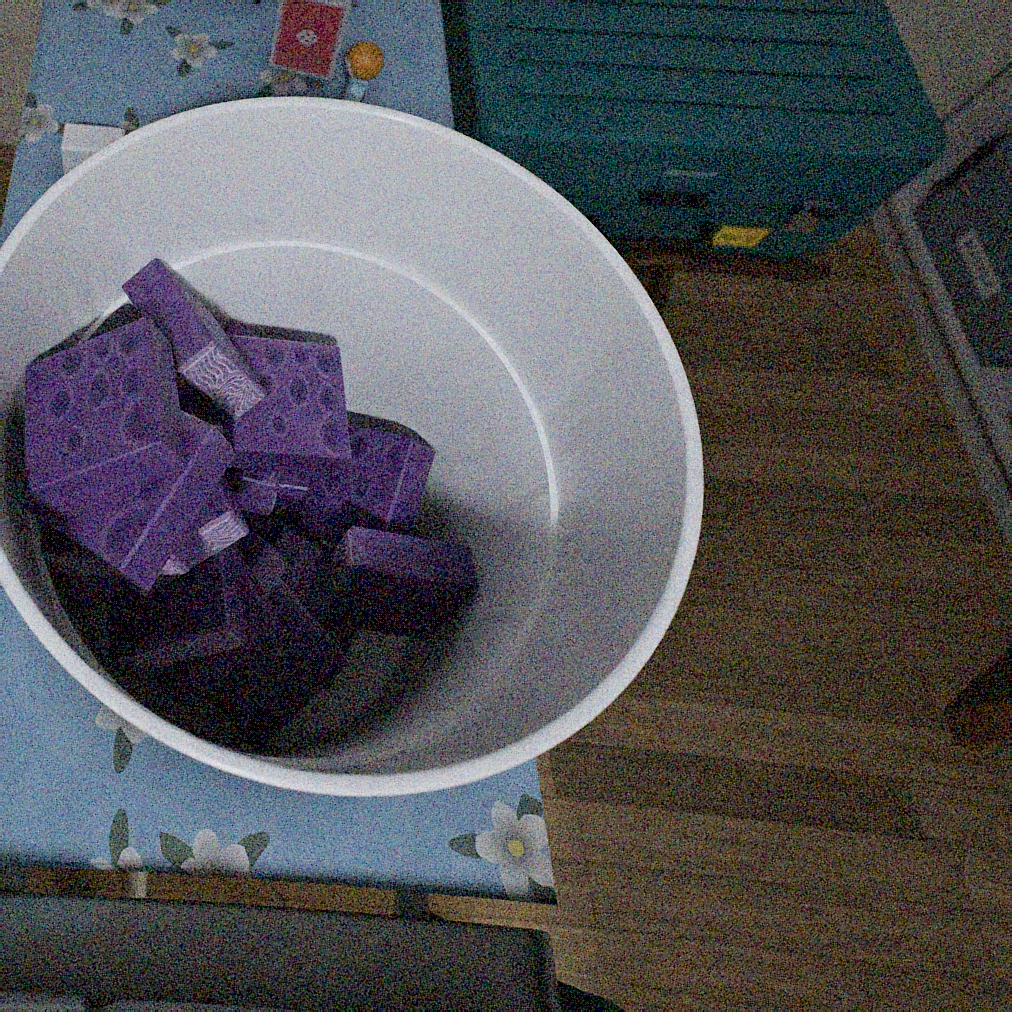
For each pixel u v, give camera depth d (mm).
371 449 588
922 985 1322
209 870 561
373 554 522
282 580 582
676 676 1488
